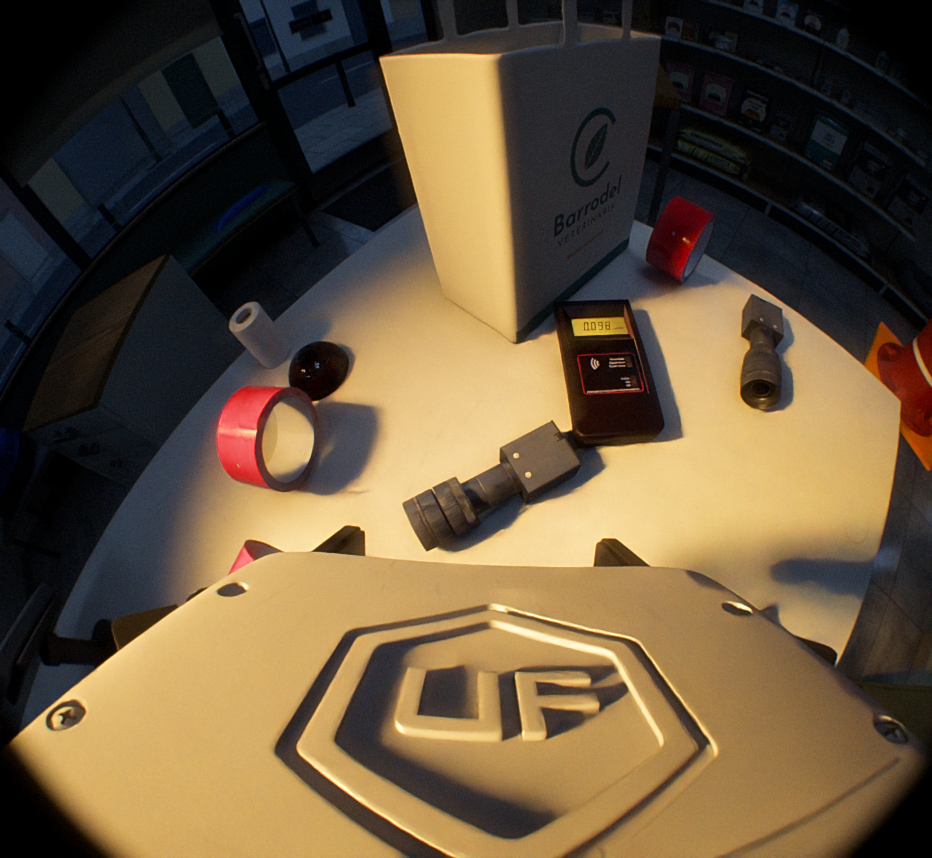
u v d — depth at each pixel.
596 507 0.301
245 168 1.691
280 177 1.923
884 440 0.275
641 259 0.416
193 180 1.474
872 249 1.404
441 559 0.299
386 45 1.684
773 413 0.312
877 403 0.294
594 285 0.403
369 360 0.393
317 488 0.338
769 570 0.253
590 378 0.321
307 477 0.344
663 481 0.302
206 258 1.498
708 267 0.403
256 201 1.605
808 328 0.349
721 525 0.278
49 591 0.219
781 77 1.003
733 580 0.257
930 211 0.892
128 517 0.351
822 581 0.237
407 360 0.387
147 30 0.585
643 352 0.323
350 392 0.379
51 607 0.206
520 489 0.292
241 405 0.275
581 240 0.332
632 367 0.321
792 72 1.042
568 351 0.332
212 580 0.308
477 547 0.300
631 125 0.253
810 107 1.146
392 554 0.305
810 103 1.118
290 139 1.779
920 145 0.671
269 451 0.362
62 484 1.567
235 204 1.570
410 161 0.257
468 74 0.153
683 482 0.299
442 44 0.194
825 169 1.245
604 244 0.374
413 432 0.350
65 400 0.709
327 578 0.057
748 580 0.254
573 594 0.056
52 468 1.466
